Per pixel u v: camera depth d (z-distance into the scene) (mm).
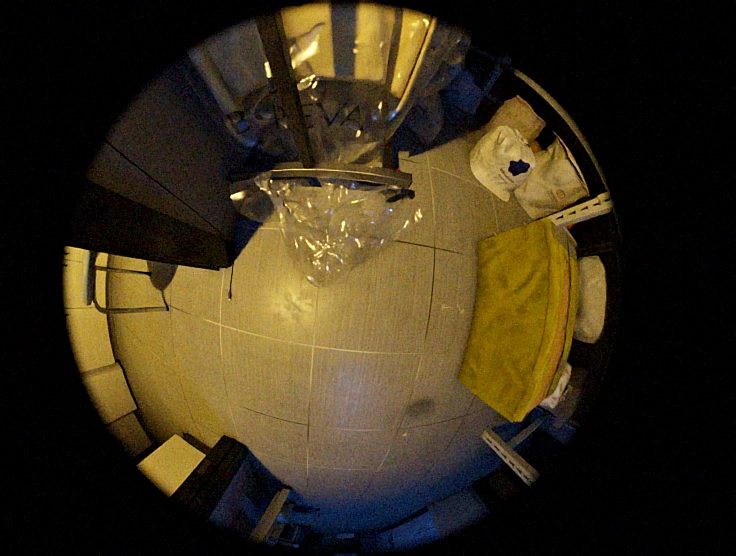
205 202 312
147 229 152
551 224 162
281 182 483
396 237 472
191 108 115
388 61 112
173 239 227
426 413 442
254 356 455
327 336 459
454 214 477
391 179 345
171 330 457
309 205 478
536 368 159
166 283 467
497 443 286
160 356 449
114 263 477
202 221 320
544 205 349
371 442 436
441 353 454
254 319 461
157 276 469
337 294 465
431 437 433
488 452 404
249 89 146
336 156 488
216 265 410
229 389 447
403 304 463
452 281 466
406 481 409
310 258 470
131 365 435
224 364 453
